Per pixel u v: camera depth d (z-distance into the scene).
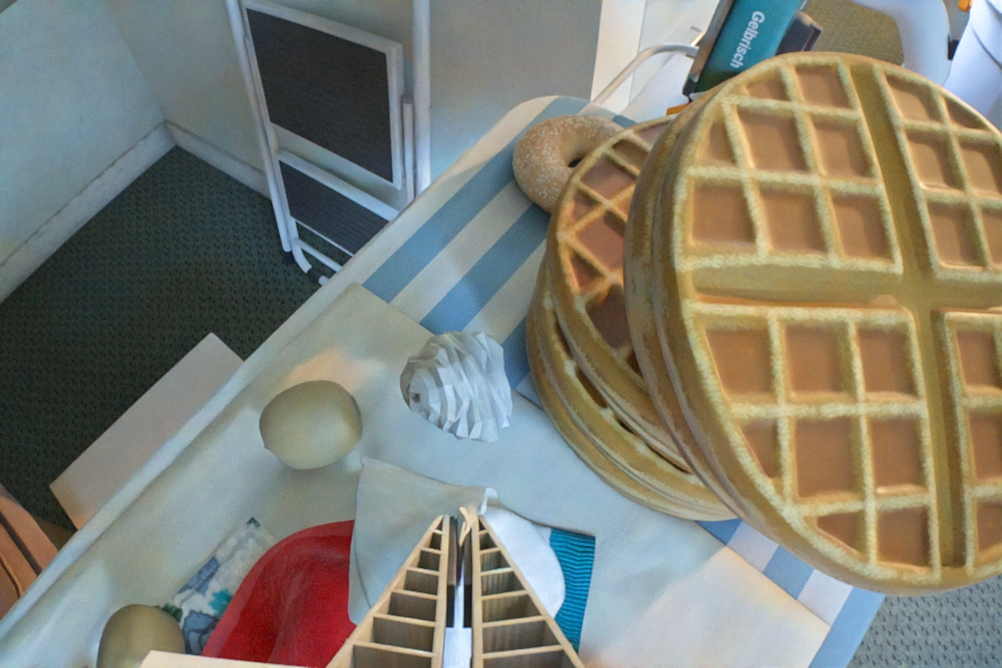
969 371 0.131
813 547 0.131
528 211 0.370
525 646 0.114
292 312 1.419
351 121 0.912
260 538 0.315
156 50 1.381
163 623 0.272
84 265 1.650
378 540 0.187
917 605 0.840
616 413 0.225
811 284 0.145
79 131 1.543
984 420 0.129
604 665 0.253
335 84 0.875
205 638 0.298
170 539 0.328
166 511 0.336
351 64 0.817
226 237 1.568
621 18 0.571
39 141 1.476
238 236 1.560
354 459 0.325
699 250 0.147
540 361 0.284
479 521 0.156
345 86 0.862
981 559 0.121
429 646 0.116
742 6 0.283
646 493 0.251
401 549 0.176
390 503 0.195
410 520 0.179
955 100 0.143
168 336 1.470
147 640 0.261
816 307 0.141
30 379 1.518
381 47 0.754
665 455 0.213
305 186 1.154
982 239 0.135
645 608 0.259
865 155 0.145
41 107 1.421
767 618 0.242
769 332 0.141
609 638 0.258
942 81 0.243
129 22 1.354
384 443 0.325
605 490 0.287
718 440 0.142
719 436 0.141
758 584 0.249
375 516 0.196
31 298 1.647
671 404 0.164
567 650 0.102
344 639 0.249
